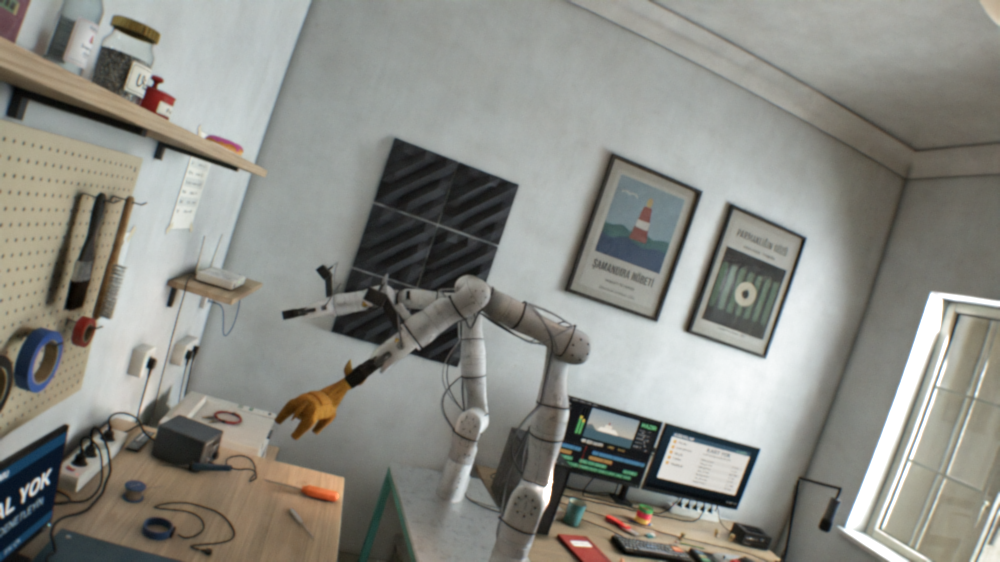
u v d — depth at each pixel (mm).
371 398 2565
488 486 2461
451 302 1250
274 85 2213
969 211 2660
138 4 963
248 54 1740
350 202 2443
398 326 1214
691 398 2943
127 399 1624
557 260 2687
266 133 2333
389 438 2606
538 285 2680
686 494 2768
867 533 2836
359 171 2436
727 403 2998
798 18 2229
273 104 2308
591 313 2758
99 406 1407
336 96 2378
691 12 2505
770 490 3142
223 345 2394
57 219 883
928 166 2944
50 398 1037
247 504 1350
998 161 2524
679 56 2704
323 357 2496
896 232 3084
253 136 2165
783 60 2617
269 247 2390
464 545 1656
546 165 2619
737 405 3015
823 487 3041
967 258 2608
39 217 825
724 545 2651
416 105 2457
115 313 1348
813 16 2172
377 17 2375
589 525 2397
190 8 1194
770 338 2988
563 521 2351
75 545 961
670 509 2897
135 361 1554
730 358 2968
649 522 2659
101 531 1036
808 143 2927
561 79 2587
